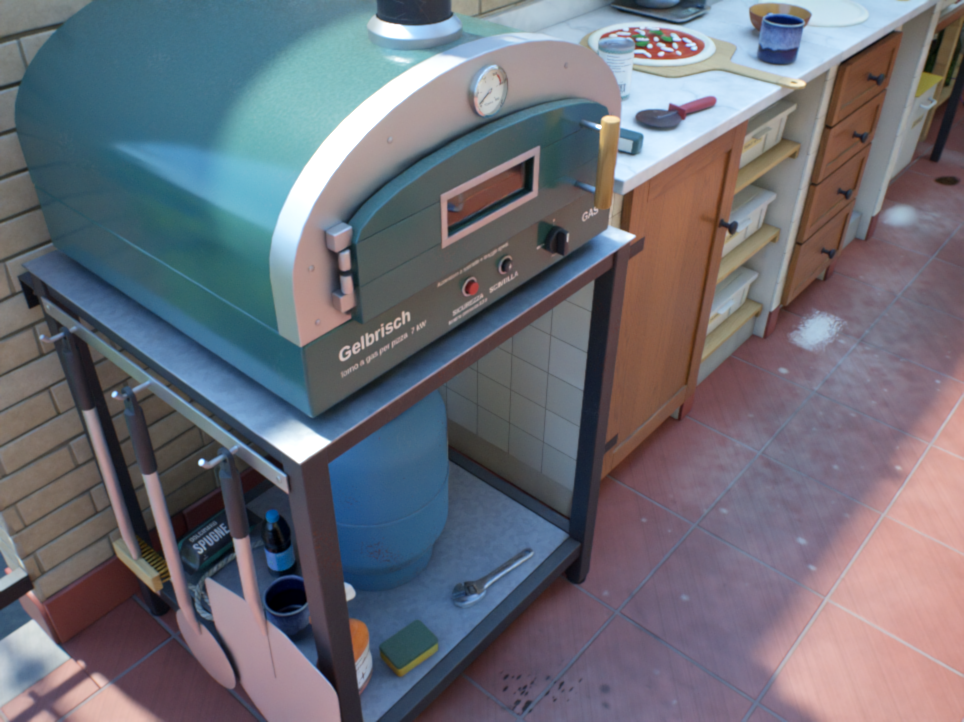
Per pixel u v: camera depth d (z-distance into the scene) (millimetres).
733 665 1801
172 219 1060
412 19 1032
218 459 1116
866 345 2679
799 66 2001
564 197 1240
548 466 2065
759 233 2466
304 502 1086
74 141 1161
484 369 2055
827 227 2654
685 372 2233
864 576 1983
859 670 1792
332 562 1176
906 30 2770
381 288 1016
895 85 2869
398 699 1583
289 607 1729
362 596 1761
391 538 1637
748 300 2661
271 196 951
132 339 1220
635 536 2074
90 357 1490
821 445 2326
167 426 1817
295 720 1446
